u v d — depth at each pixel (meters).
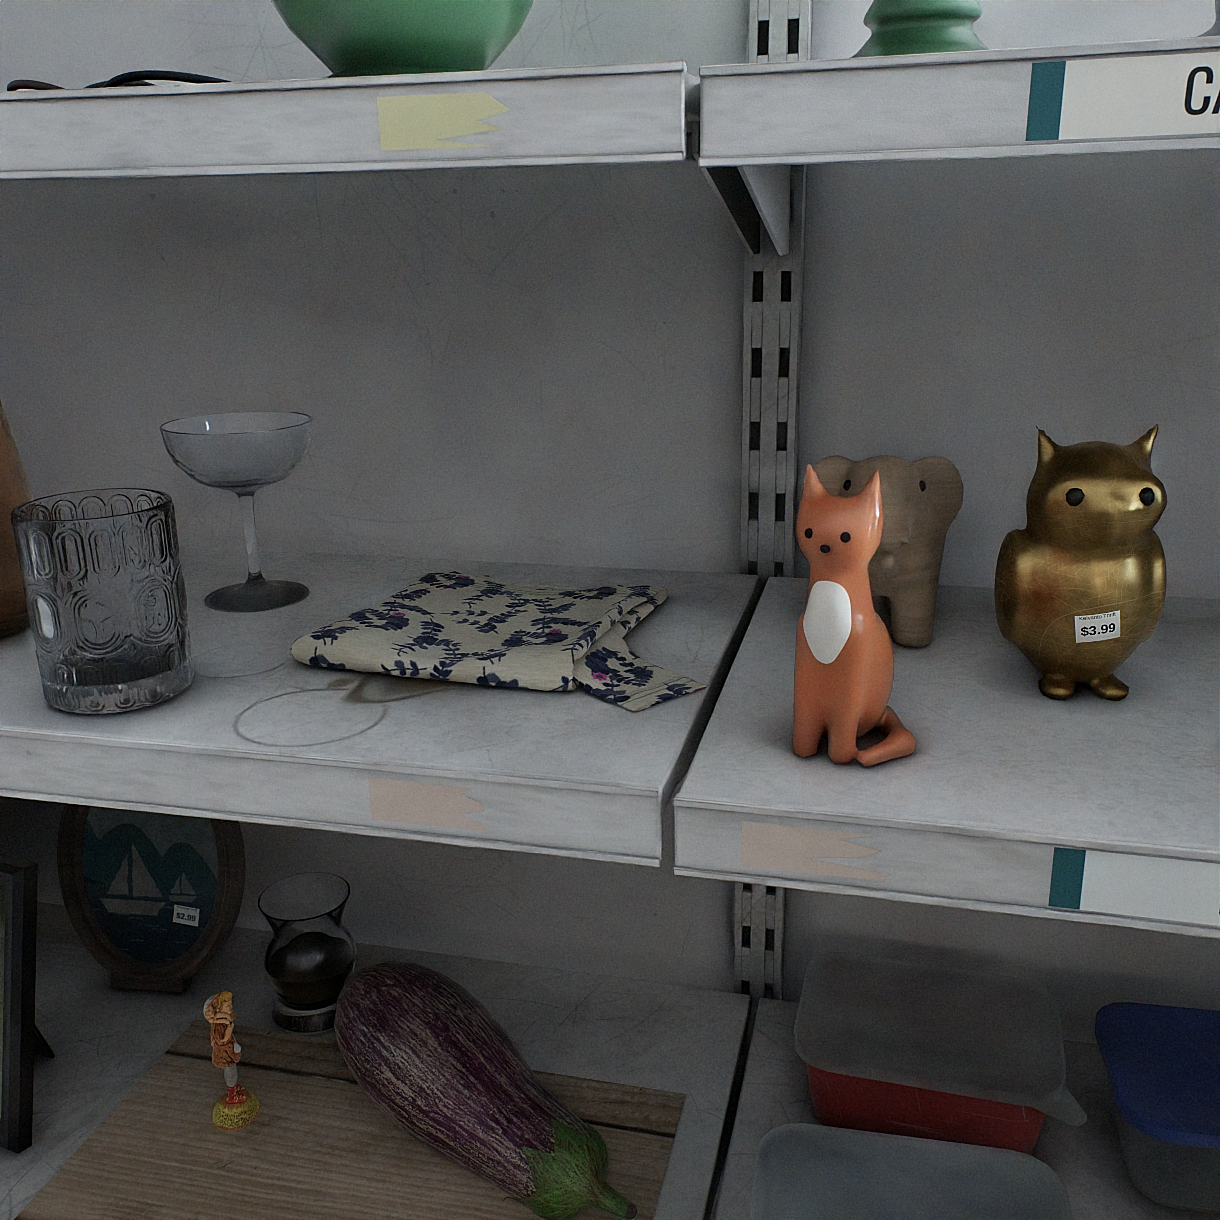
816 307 0.828
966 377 0.818
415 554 0.960
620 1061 0.903
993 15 0.751
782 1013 0.954
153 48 0.888
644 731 0.605
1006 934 0.934
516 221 0.861
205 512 0.996
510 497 0.926
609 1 0.802
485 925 1.052
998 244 0.789
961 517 0.847
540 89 0.518
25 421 1.011
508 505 0.928
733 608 0.794
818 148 0.497
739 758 0.579
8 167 0.590
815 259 0.819
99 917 1.005
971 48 0.548
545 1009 0.963
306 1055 0.915
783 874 0.535
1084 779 0.552
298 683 0.679
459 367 0.904
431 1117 0.778
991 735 0.599
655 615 0.783
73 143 0.578
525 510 0.926
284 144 0.552
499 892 1.038
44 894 1.167
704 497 0.888
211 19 0.871
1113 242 0.772
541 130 0.523
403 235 0.884
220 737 0.609
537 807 0.556
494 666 0.662
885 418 0.839
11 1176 0.809
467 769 0.561
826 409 0.847
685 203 0.829
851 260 0.813
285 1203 0.778
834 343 0.832
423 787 0.567
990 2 0.749
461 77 0.522
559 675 0.652
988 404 0.820
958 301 0.805
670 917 1.004
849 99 0.489
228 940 1.066
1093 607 0.619
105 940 1.002
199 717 0.634
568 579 0.866
